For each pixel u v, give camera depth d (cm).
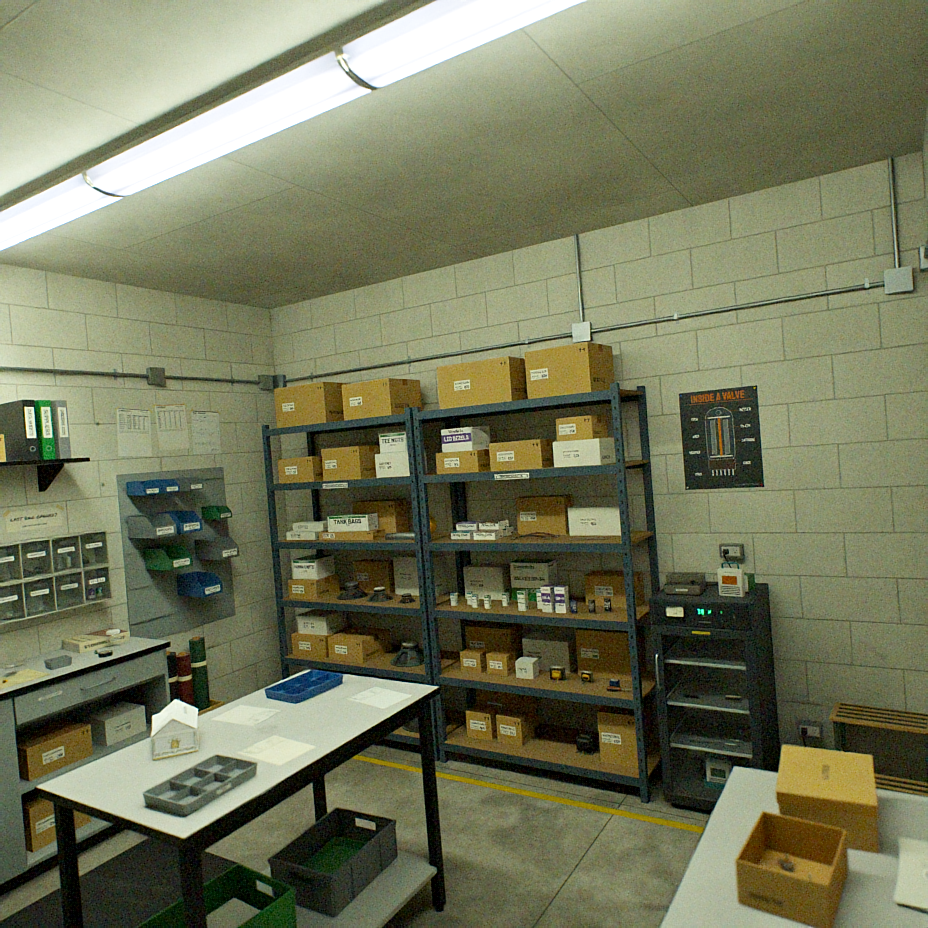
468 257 417.7
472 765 395.1
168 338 441.8
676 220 360.6
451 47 185.4
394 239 371.7
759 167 309.3
